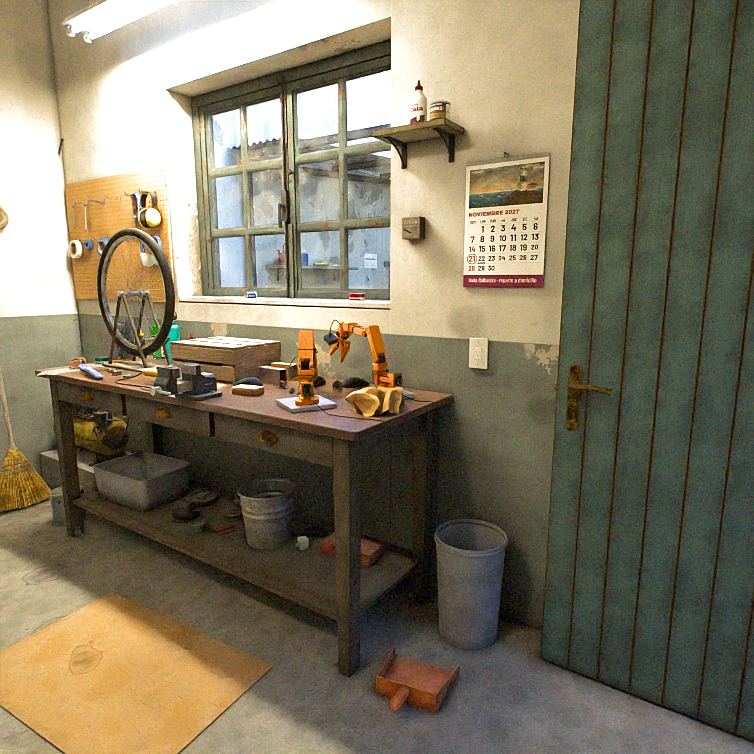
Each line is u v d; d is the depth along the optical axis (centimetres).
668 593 161.3
